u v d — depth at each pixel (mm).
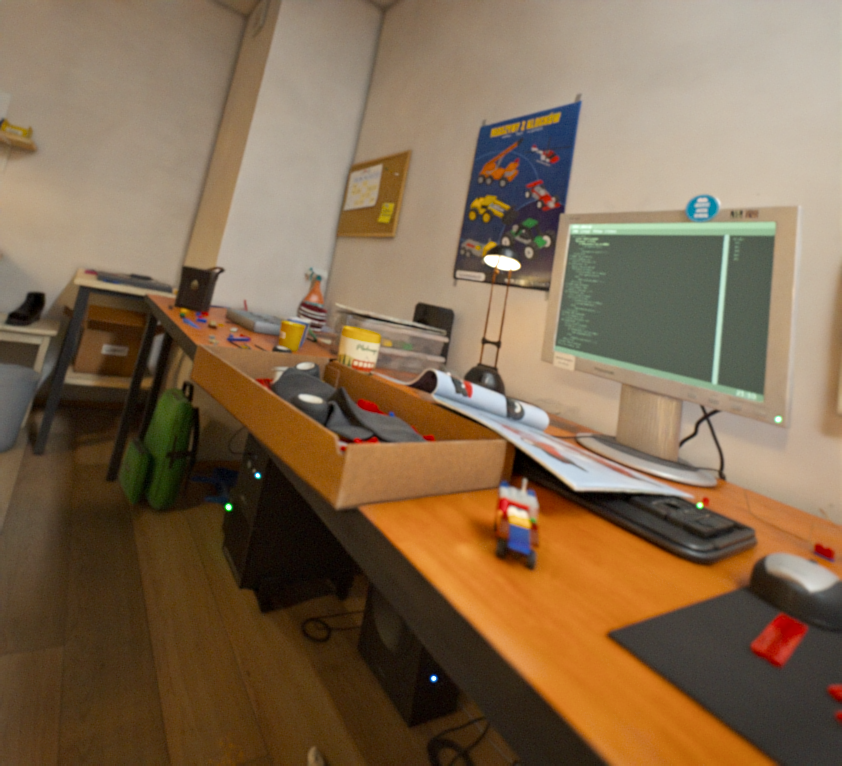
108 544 1449
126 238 2666
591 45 1382
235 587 1379
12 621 1098
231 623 1237
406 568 357
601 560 425
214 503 1834
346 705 1067
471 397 717
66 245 2520
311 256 2401
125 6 2698
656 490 570
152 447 1756
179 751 892
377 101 2468
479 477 532
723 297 786
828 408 782
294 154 2371
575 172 1319
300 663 1157
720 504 687
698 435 924
